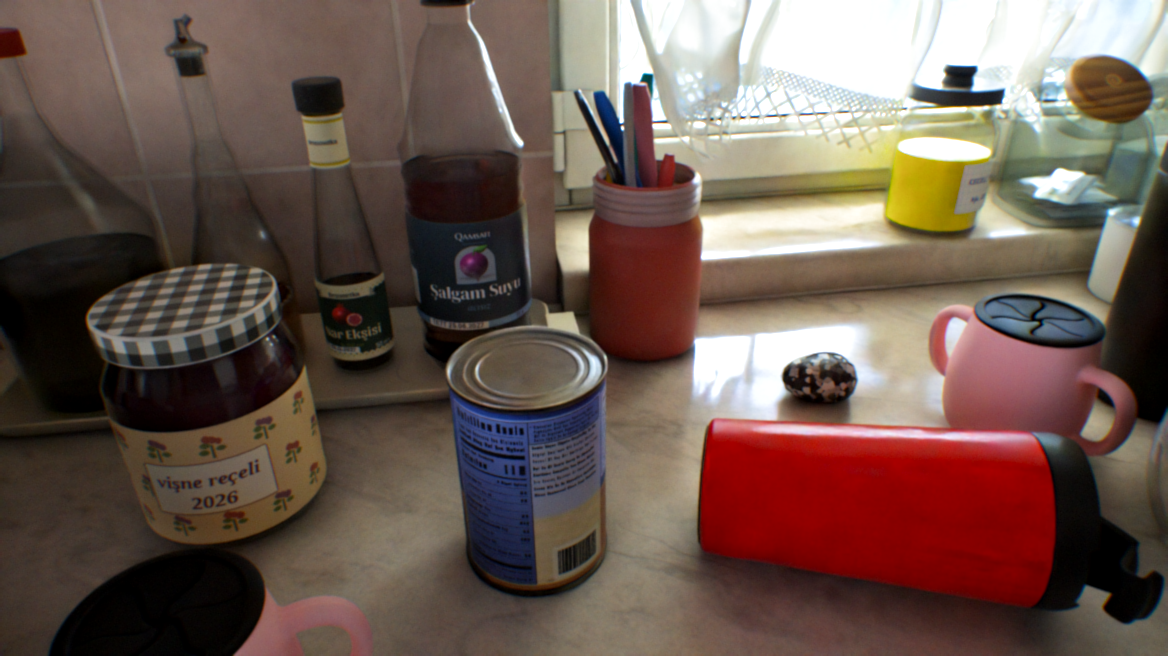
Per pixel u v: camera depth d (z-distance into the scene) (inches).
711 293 25.99
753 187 30.99
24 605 14.94
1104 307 25.36
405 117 23.09
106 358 14.25
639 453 18.85
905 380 21.59
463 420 13.50
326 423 20.23
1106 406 20.28
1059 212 27.65
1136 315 19.09
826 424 14.94
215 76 21.76
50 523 17.00
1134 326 19.19
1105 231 25.46
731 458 14.42
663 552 15.88
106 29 20.81
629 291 21.52
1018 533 12.85
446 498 17.50
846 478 13.76
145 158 22.51
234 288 15.57
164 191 23.03
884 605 14.56
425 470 18.41
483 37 22.36
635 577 15.29
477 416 13.15
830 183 31.43
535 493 13.67
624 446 19.11
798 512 13.85
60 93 21.37
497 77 22.95
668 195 20.38
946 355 20.68
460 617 14.49
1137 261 18.95
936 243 26.58
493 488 13.78
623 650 13.76
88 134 21.97
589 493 14.34
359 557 15.91
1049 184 28.18
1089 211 27.70
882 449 13.97
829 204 30.23
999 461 13.38
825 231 27.64
